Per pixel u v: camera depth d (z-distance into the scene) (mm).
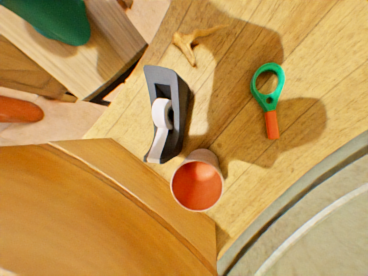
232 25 170
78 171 130
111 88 390
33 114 1013
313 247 151
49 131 1071
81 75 363
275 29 167
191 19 172
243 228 205
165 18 174
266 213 217
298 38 167
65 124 1058
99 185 129
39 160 123
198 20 172
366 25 164
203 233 169
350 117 175
